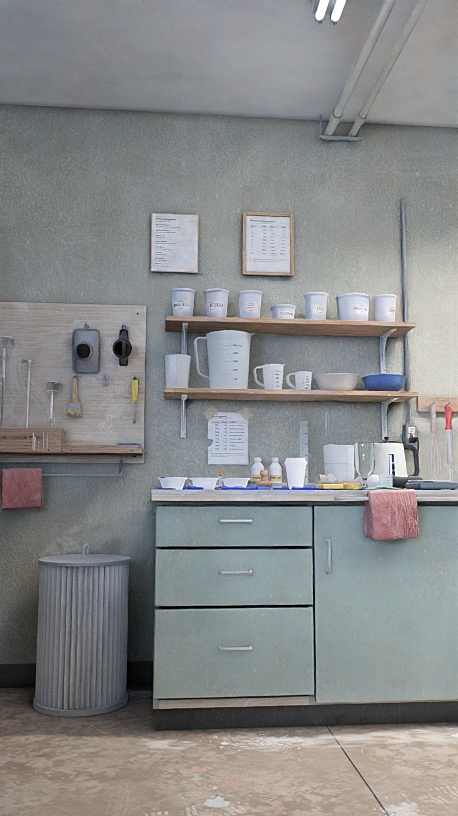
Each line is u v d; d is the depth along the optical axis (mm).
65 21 2764
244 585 2527
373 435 3332
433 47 2920
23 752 2296
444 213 3503
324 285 3399
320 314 3213
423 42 2888
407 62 3023
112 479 3192
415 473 3166
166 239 3328
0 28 2808
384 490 2541
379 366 3375
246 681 2487
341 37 2857
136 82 3177
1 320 3214
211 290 3163
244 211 3406
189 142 3422
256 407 3295
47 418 3180
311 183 3456
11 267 3266
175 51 2952
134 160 3385
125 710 2735
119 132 3395
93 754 2280
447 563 2606
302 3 2658
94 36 2856
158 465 3220
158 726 2508
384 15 2562
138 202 3362
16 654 3063
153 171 3387
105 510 3173
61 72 3103
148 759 2239
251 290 3181
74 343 3182
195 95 3281
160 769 2160
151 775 2114
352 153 3496
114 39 2874
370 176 3490
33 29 2813
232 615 2510
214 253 3366
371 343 3386
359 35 2845
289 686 2499
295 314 3368
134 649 3112
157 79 3154
